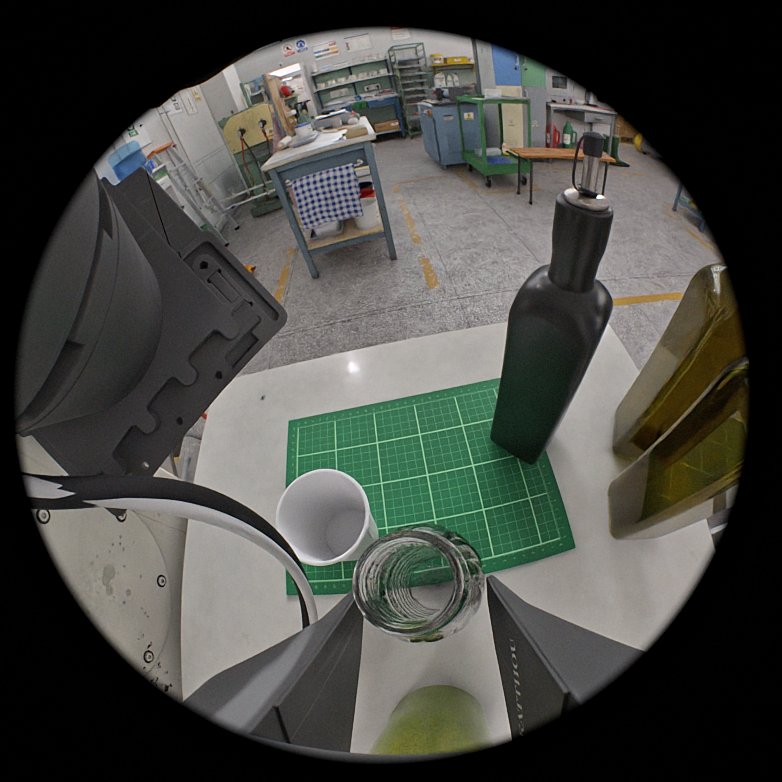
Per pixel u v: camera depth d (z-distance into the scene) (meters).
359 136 1.211
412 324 1.495
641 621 0.186
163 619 0.282
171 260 0.079
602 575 0.227
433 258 1.792
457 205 2.199
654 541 0.226
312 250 1.746
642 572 0.214
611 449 0.296
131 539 0.284
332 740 0.051
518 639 0.061
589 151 0.097
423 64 3.038
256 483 0.366
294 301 1.817
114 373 0.054
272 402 0.435
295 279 1.969
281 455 0.382
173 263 0.080
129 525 0.289
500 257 1.690
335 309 1.682
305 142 1.407
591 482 0.283
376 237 1.718
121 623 0.219
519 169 2.007
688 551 0.205
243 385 0.467
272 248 2.372
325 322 1.636
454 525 0.294
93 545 0.227
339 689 0.066
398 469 0.341
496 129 2.487
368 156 1.308
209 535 0.335
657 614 0.183
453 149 2.608
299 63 2.892
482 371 0.393
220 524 0.083
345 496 0.291
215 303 0.087
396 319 1.537
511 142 2.548
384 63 3.343
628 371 0.343
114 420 0.074
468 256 1.745
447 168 2.816
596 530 0.254
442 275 1.676
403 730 0.122
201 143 2.609
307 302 1.780
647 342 1.157
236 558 0.314
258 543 0.099
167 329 0.081
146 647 0.235
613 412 0.319
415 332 1.461
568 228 0.128
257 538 0.097
